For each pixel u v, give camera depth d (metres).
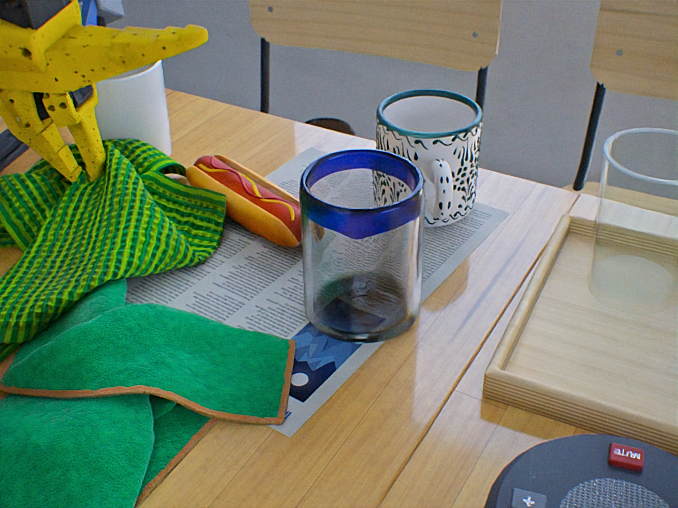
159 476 0.466
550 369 0.523
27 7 0.331
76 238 0.618
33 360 0.505
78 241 0.614
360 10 1.302
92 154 0.639
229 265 0.633
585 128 1.710
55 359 0.504
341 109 2.012
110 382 0.496
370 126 1.993
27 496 0.445
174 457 0.477
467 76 1.789
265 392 0.517
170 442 0.486
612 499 0.410
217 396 0.510
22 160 0.777
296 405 0.511
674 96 1.176
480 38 1.235
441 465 0.471
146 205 0.616
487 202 0.702
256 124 0.830
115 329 0.522
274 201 0.648
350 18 1.315
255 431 0.495
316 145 0.791
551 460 0.431
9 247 0.655
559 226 0.630
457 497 0.453
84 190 0.644
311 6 1.326
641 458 0.427
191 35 0.336
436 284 0.609
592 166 1.746
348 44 1.342
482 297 0.596
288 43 1.373
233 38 2.072
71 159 0.656
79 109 0.621
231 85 2.157
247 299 0.598
